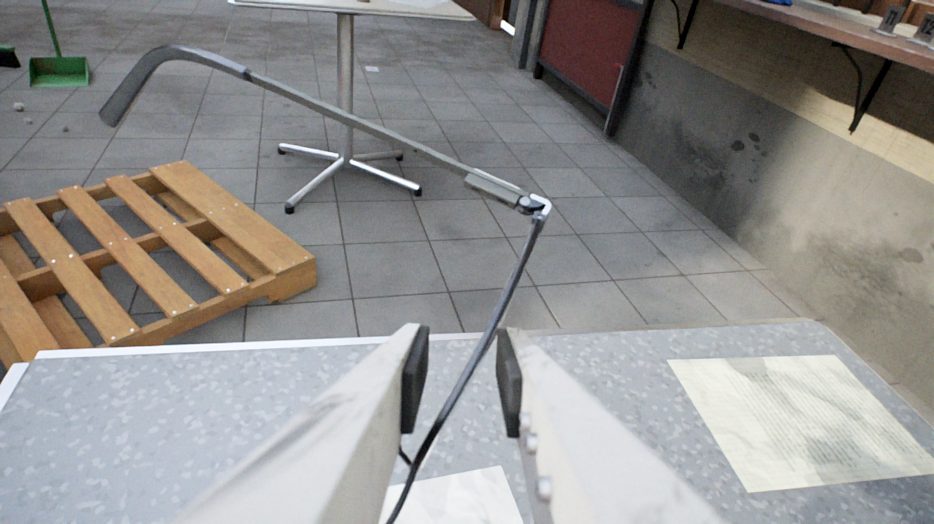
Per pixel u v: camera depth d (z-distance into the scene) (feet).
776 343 1.636
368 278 5.536
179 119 8.167
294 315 4.933
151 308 4.756
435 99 10.504
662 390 1.407
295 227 6.135
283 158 7.533
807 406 1.426
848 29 4.652
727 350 1.578
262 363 1.301
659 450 1.244
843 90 5.688
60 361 1.222
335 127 8.693
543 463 0.186
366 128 0.388
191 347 1.355
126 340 3.991
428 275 5.717
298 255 5.091
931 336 4.987
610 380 1.412
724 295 6.157
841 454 1.303
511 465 1.159
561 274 6.067
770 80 6.579
